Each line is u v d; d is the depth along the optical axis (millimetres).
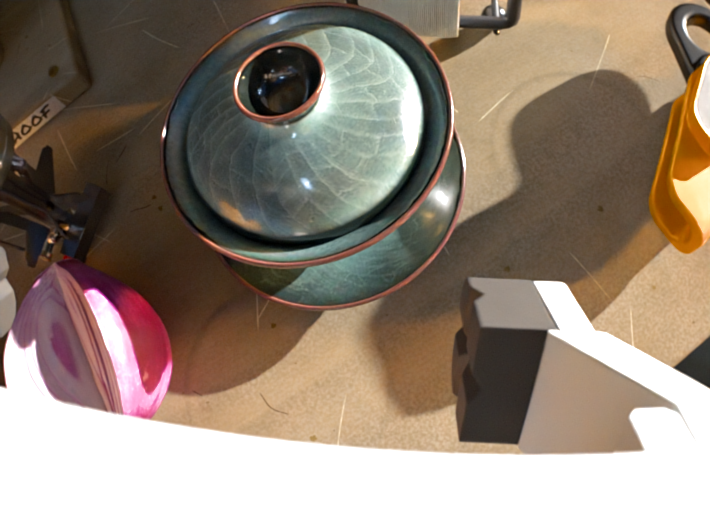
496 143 225
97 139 263
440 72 167
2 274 83
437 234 203
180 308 230
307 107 146
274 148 157
